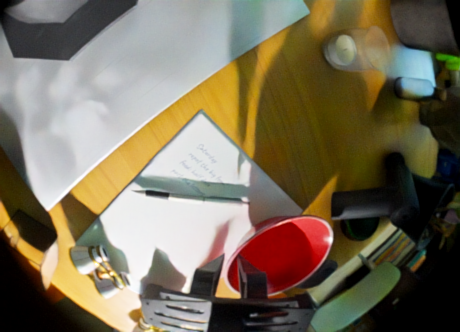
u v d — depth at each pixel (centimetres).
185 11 20.0
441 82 147.5
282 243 29.3
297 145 28.0
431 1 18.3
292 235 28.9
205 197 26.0
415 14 22.5
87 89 19.3
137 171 23.9
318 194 30.9
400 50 29.8
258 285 17.2
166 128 23.7
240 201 27.0
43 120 18.4
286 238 29.2
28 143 18.3
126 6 17.7
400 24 26.7
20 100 17.0
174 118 23.7
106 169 23.0
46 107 18.3
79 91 19.1
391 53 29.3
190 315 13.6
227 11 20.9
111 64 19.4
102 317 27.8
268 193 28.5
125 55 19.6
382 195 24.8
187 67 21.3
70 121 19.4
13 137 17.4
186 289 29.6
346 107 28.8
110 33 18.7
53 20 14.9
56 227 22.5
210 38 21.2
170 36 20.2
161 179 24.7
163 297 15.2
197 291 16.0
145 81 20.6
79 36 17.1
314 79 26.6
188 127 24.2
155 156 24.0
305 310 13.2
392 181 26.4
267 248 29.1
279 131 27.0
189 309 15.7
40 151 18.9
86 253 21.8
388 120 31.8
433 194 25.4
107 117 20.4
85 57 18.5
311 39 25.4
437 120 28.0
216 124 24.9
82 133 20.0
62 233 22.9
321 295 166.4
